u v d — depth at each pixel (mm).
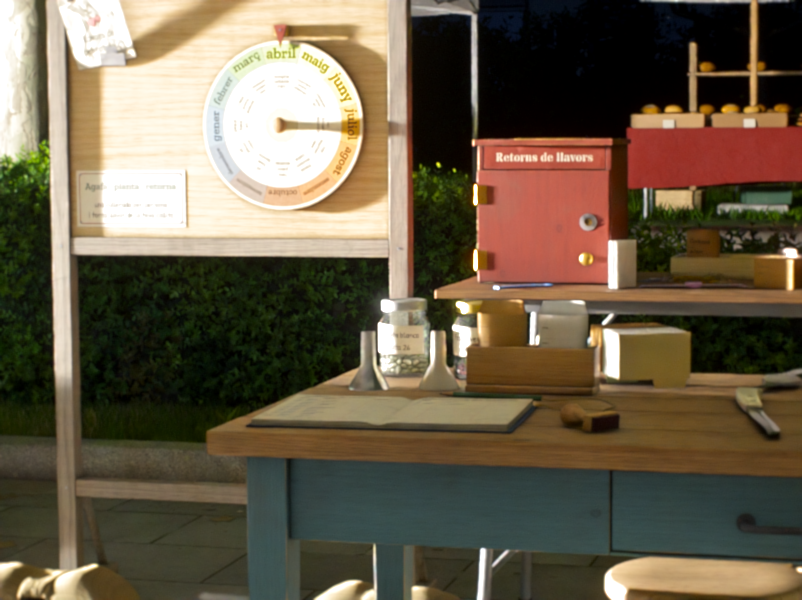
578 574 4735
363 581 4678
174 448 5980
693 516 2091
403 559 2732
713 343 6333
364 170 4243
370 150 4235
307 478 2206
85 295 6833
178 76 4339
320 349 6682
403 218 4216
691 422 2222
